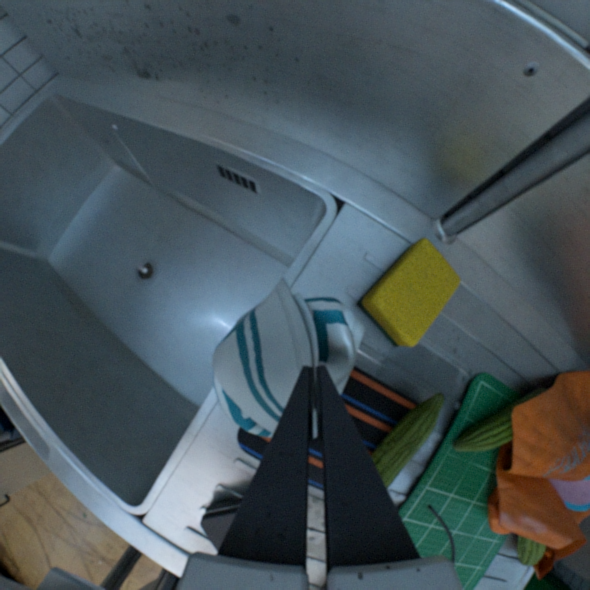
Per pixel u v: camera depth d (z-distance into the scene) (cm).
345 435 6.1
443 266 18.7
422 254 18.8
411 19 7.9
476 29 6.6
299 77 16.1
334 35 11.1
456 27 7.1
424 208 23.3
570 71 5.4
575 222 11.1
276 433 6.3
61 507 75.7
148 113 26.4
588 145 6.7
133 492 18.4
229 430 19.4
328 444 5.8
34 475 50.0
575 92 5.9
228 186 34.0
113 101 27.4
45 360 25.1
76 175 47.6
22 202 36.6
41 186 39.5
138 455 24.3
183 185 44.5
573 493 14.2
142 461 23.8
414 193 22.3
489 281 22.9
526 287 20.8
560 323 20.2
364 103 15.8
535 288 19.7
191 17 12.9
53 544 68.7
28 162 33.4
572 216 11.0
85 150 45.7
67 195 48.2
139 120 26.3
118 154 47.7
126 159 48.2
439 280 18.4
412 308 17.8
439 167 17.2
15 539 65.0
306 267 22.6
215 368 19.8
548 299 19.2
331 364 18.2
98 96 27.9
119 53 19.8
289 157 24.7
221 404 19.0
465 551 15.7
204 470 18.3
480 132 11.8
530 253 17.0
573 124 7.0
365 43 10.7
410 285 18.2
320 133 22.1
